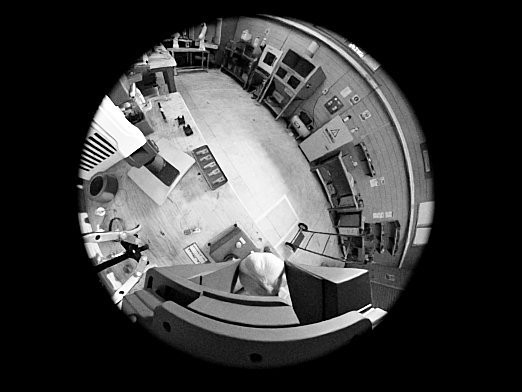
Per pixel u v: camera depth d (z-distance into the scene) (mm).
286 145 1929
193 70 1312
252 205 1274
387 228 1161
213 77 1568
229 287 50
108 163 113
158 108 243
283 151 1821
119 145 64
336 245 2210
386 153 831
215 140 1232
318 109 1481
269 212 1364
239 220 334
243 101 1745
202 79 1379
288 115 2139
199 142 323
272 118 2018
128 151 86
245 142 1456
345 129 1085
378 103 534
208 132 1205
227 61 1620
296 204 1643
